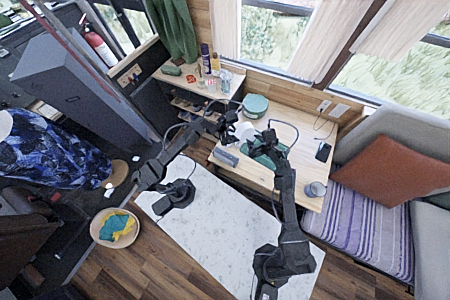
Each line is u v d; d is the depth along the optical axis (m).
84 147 1.103
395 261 0.749
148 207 0.891
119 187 1.441
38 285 1.091
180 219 0.856
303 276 0.719
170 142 1.650
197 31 0.904
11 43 0.968
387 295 1.017
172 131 1.612
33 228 0.814
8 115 0.741
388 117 0.635
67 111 0.943
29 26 1.005
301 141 0.929
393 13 0.466
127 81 0.939
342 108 0.875
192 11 0.813
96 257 1.184
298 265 0.423
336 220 0.848
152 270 1.136
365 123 0.734
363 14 0.503
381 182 0.750
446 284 0.651
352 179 0.830
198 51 1.030
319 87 0.840
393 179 0.709
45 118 0.919
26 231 0.784
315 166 0.853
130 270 1.140
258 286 0.702
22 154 0.714
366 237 0.803
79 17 1.227
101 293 1.079
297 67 0.771
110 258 1.179
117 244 1.150
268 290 0.661
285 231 0.458
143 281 1.107
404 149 0.644
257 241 0.794
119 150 1.629
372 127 0.701
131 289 1.087
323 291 1.045
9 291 1.013
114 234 1.177
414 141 0.646
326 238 0.823
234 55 0.893
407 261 0.745
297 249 0.442
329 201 0.897
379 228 0.818
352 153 0.856
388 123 0.648
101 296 1.071
